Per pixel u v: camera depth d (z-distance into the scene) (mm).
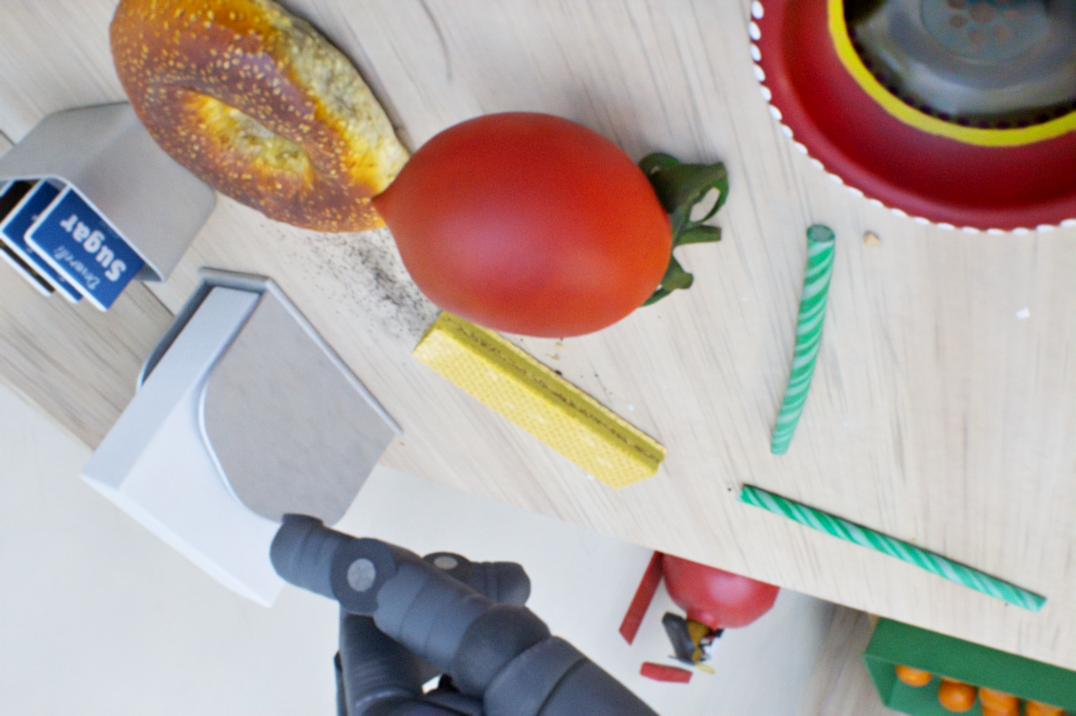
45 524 559
